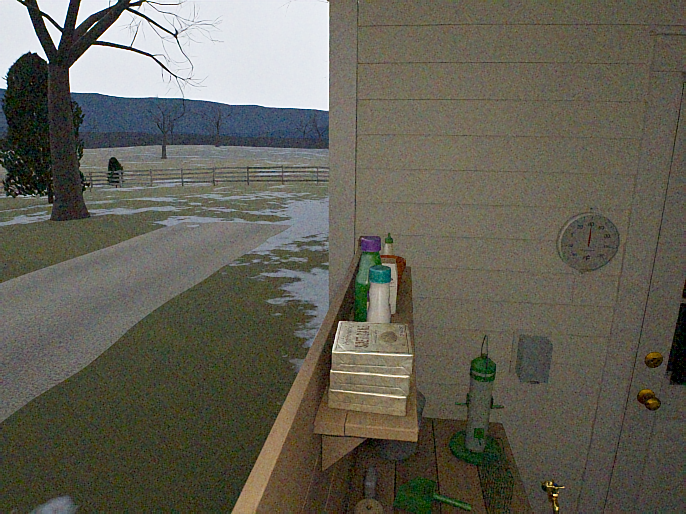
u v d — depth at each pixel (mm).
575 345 1558
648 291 1492
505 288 1540
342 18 1368
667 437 1610
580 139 1397
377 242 862
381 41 1402
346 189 1496
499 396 1644
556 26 1328
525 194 1455
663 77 1304
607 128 1372
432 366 1650
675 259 1451
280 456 437
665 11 1271
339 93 1424
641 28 1297
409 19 1372
